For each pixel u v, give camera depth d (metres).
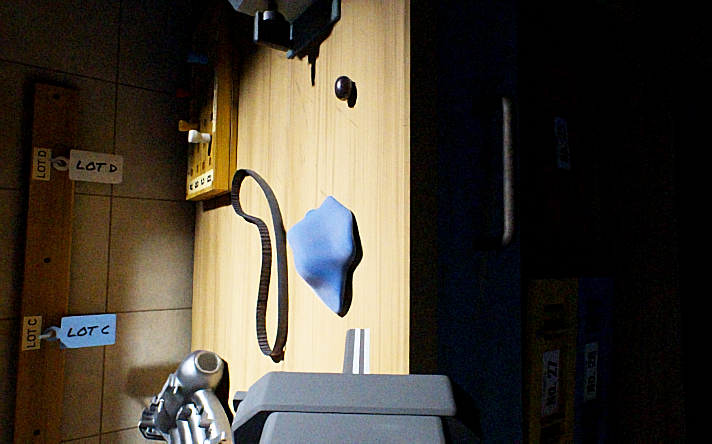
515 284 0.408
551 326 0.621
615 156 0.725
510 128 0.353
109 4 0.766
